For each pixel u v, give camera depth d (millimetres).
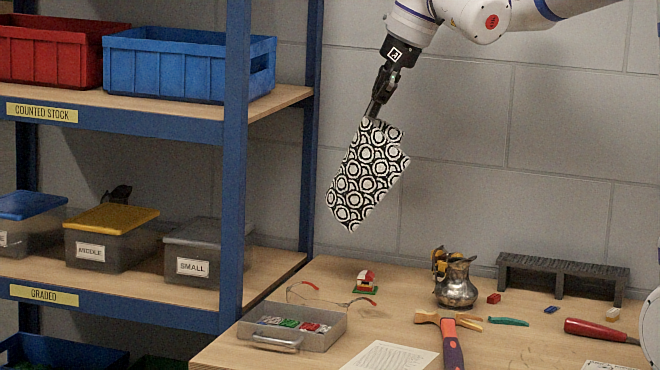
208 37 2644
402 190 2728
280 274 2664
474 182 2671
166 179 2911
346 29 2689
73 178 2992
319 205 2800
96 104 2424
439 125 2669
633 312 2530
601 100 2546
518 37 2573
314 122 2724
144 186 2934
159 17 2826
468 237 2703
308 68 2728
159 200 2929
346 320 2354
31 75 2575
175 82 2477
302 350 2250
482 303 2542
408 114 2686
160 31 2673
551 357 2271
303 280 2632
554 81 2569
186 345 2992
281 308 2392
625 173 2563
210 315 2433
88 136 2953
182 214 2918
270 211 2842
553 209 2628
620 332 2358
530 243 2661
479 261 2706
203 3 2784
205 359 2189
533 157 2618
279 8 2728
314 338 2240
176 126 2367
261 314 2395
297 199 2814
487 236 2688
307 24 2708
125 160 2935
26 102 2462
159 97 2502
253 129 2811
